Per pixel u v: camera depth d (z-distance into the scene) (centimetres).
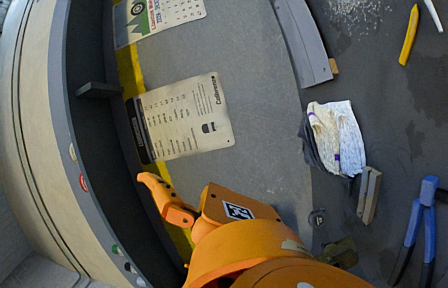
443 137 9.6
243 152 69.4
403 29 11.6
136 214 67.5
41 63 62.8
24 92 66.5
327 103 42.5
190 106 66.5
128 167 72.3
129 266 66.8
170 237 78.6
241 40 61.5
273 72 63.4
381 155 25.3
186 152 69.8
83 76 49.3
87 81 51.7
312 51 39.2
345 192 41.8
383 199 24.9
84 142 47.7
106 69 64.4
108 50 62.7
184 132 68.3
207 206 12.1
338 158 38.2
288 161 69.6
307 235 76.5
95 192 47.6
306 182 71.1
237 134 68.2
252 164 70.2
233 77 64.3
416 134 15.4
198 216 12.1
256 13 58.9
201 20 60.1
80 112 47.3
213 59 63.2
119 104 67.2
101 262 88.8
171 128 68.2
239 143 68.8
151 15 59.4
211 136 68.3
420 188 14.5
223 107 66.2
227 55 62.8
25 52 60.1
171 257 81.7
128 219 60.8
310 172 70.2
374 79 22.9
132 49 62.7
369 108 26.7
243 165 70.4
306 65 45.2
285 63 62.6
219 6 58.7
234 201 15.5
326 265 5.0
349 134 33.7
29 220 92.6
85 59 49.9
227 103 66.2
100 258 87.8
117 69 64.4
